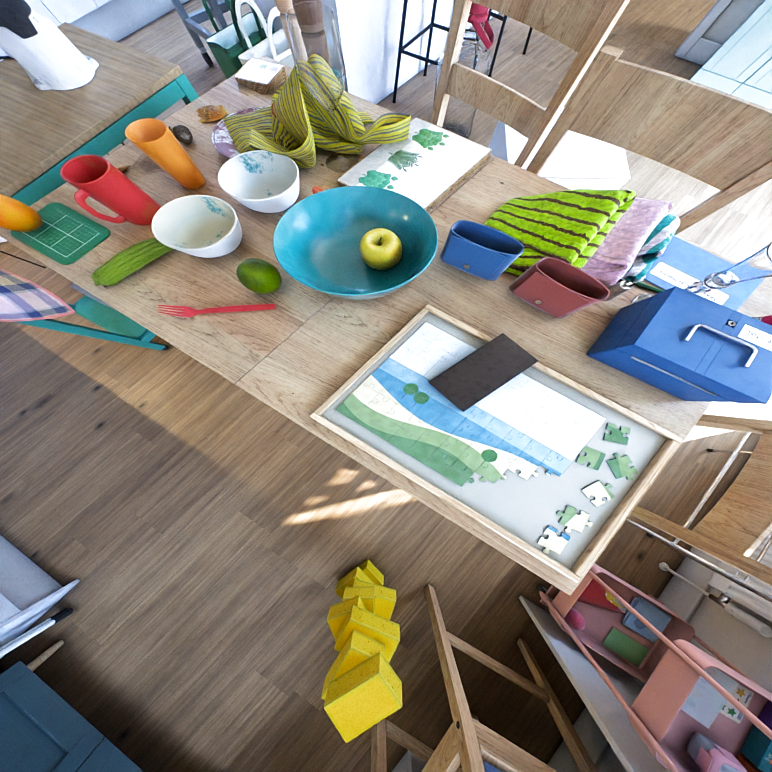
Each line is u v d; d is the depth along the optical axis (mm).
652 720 547
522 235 427
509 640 945
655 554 1003
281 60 1186
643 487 359
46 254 461
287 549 1014
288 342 425
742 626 789
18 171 571
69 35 668
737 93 1417
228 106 541
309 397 405
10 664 937
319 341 425
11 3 507
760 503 461
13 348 1204
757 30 1235
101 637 953
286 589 984
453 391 384
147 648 945
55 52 575
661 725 534
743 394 319
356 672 621
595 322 430
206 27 1686
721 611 841
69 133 595
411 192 472
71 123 601
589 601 851
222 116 533
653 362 347
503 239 381
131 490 1065
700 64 1583
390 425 386
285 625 958
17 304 326
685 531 492
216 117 532
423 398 394
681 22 1672
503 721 893
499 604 969
